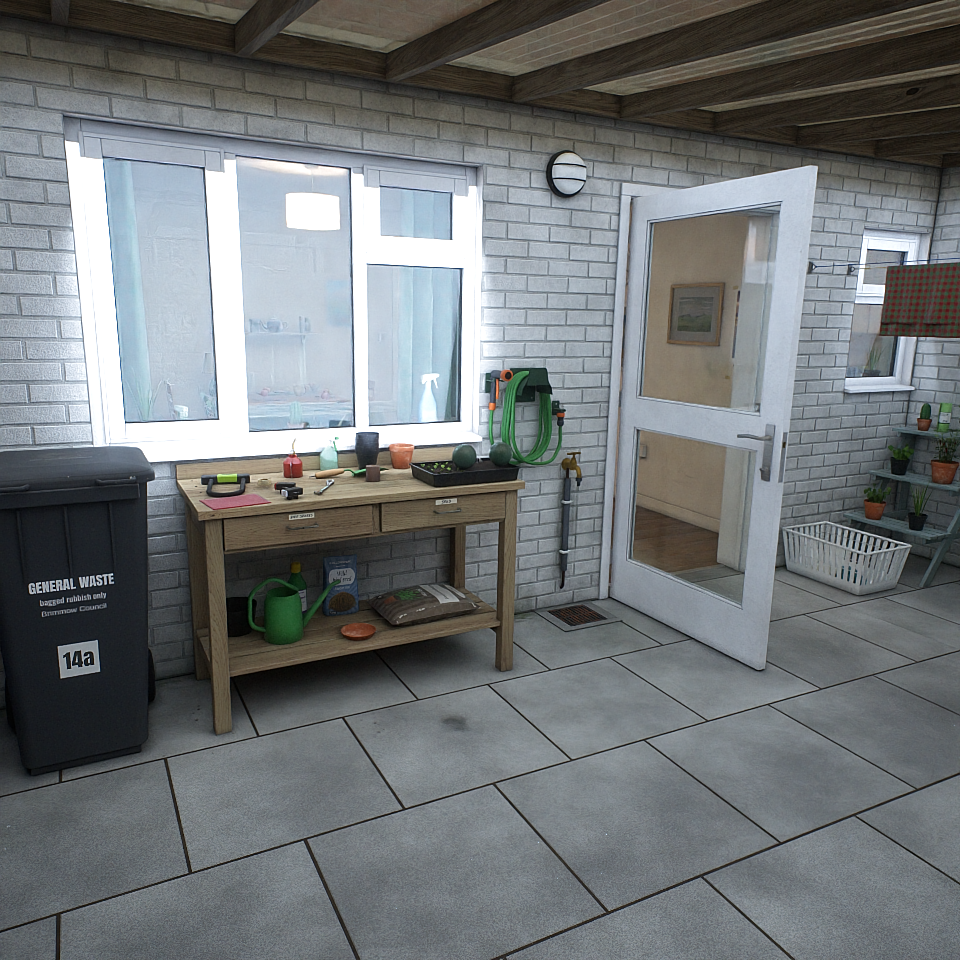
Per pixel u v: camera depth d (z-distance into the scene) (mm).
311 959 1823
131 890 2032
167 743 2706
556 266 3647
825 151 4260
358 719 2882
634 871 2126
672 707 3017
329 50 2961
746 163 4049
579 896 2031
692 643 3613
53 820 2300
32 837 2227
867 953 1878
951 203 4703
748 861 2176
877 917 1990
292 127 2996
